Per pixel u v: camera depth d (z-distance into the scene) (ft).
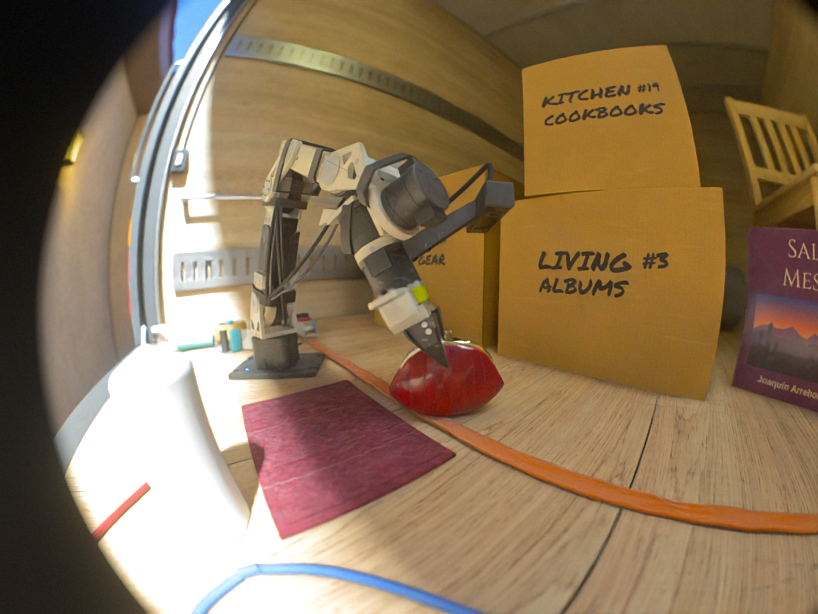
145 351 0.224
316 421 0.869
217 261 1.957
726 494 0.460
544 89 1.349
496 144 5.344
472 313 2.036
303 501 0.480
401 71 3.223
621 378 1.353
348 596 0.274
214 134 1.522
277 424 0.789
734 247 6.022
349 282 3.411
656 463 0.682
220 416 0.739
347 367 1.478
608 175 1.262
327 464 0.647
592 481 0.638
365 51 2.614
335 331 2.457
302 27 1.679
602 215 1.323
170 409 0.233
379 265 0.829
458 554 0.426
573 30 3.816
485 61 4.645
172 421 0.232
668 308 1.154
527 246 1.668
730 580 0.207
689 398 1.096
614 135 1.190
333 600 0.253
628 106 1.097
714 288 0.985
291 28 1.567
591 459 0.753
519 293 1.751
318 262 2.980
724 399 1.020
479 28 4.048
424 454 0.767
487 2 3.137
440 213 0.803
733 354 1.748
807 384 0.704
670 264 1.122
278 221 1.042
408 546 0.433
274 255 1.158
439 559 0.408
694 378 1.081
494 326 2.120
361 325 2.794
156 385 0.211
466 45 4.097
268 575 0.245
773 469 0.461
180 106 0.963
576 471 0.703
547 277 1.602
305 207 1.198
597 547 0.421
